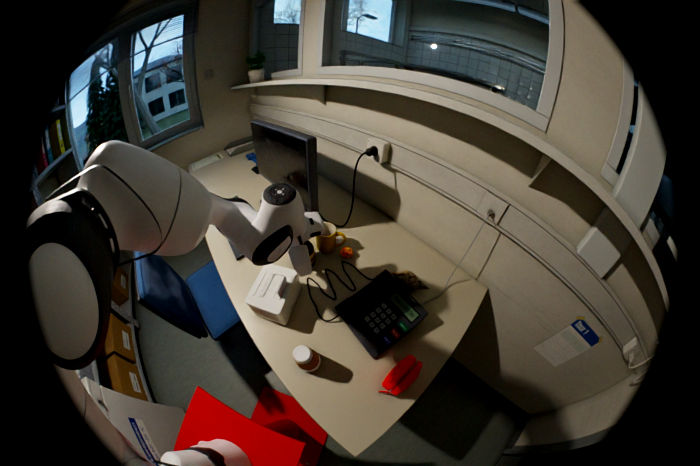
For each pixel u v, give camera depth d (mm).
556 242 380
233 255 713
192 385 779
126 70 432
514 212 467
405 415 838
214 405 315
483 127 451
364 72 626
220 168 1255
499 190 495
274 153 757
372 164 864
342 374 458
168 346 912
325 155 1084
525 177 420
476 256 671
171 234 151
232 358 999
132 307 1004
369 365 480
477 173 539
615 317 186
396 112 644
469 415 779
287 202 372
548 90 237
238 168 1247
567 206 338
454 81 430
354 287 661
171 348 911
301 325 553
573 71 139
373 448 682
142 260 470
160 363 792
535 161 374
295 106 1063
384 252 784
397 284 612
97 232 52
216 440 232
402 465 580
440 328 563
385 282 590
